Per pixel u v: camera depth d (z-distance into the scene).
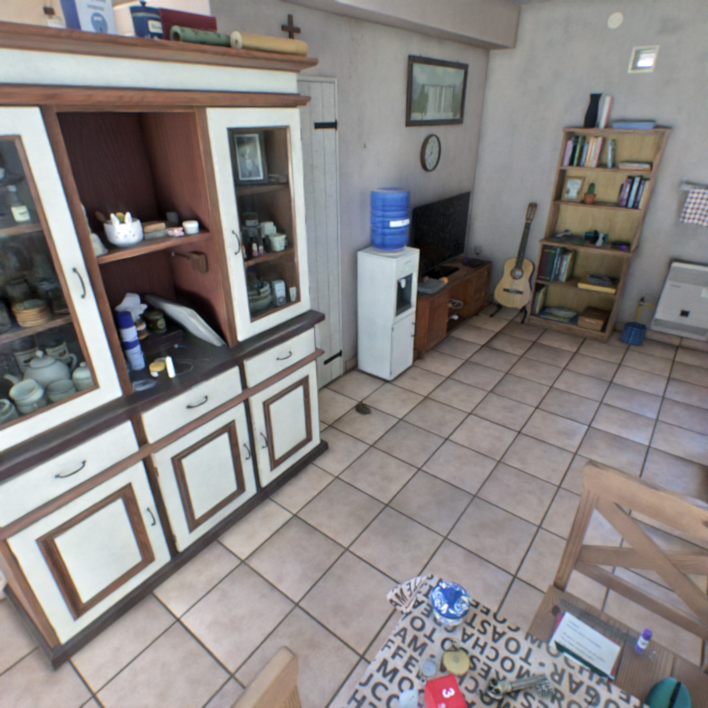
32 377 1.552
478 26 3.251
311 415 2.528
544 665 0.947
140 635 1.768
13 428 1.359
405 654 0.968
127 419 1.636
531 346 3.921
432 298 3.465
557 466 2.592
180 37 1.498
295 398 2.373
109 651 1.716
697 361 3.664
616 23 3.373
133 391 1.677
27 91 1.144
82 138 1.654
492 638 0.996
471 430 2.890
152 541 1.871
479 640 0.993
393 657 0.962
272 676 0.798
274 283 2.235
